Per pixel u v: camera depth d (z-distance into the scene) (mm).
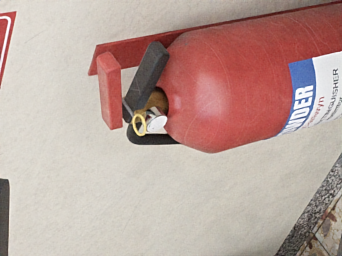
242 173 1539
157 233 1537
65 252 1402
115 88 943
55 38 990
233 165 1494
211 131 1025
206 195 1527
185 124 1033
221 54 1014
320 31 1103
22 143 1110
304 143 1585
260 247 1875
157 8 1049
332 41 1103
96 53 1043
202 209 1563
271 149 1528
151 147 1296
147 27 1067
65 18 973
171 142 1113
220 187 1534
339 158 1733
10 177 1154
